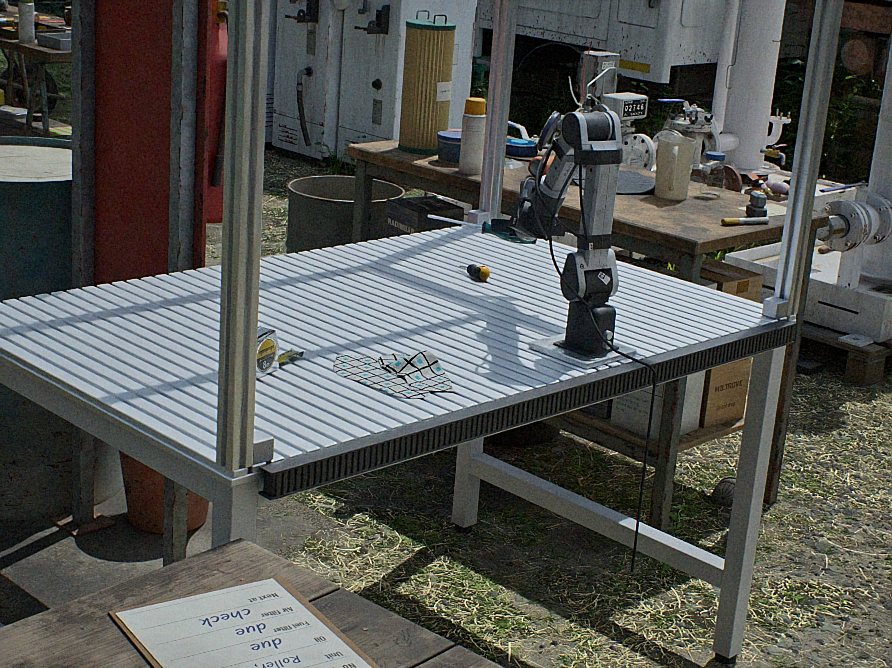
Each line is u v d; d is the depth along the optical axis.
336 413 2.470
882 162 5.758
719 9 8.989
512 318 3.047
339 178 5.239
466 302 3.132
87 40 3.512
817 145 3.112
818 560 4.020
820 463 4.676
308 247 4.962
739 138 7.782
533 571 3.836
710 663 3.456
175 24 3.227
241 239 2.109
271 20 8.491
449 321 2.998
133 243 3.555
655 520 3.976
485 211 3.778
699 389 4.053
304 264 3.320
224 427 2.212
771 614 3.707
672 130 7.423
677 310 3.200
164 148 3.402
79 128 3.564
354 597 1.911
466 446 3.945
